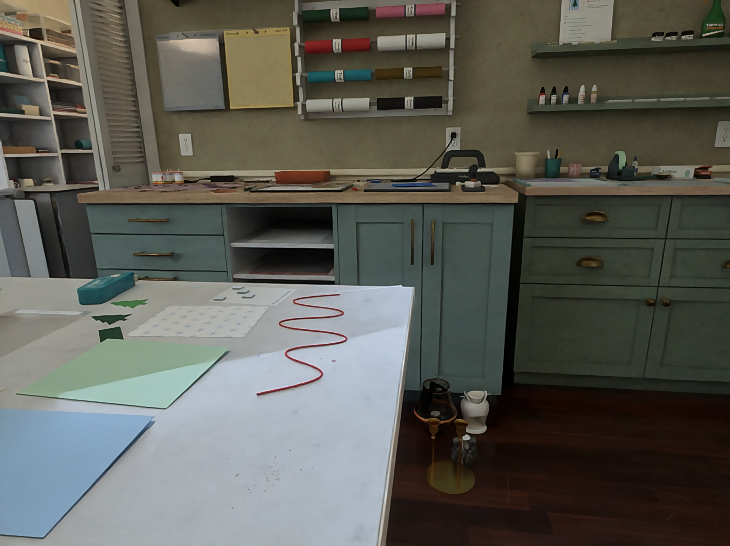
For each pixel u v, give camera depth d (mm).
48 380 405
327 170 2361
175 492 271
